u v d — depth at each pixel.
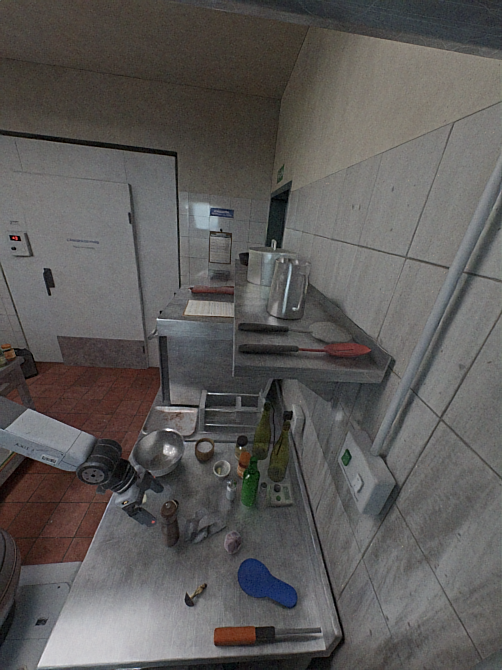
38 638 1.023
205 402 1.240
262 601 0.692
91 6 1.317
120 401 2.587
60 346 2.919
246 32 1.387
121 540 0.787
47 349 3.010
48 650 0.584
